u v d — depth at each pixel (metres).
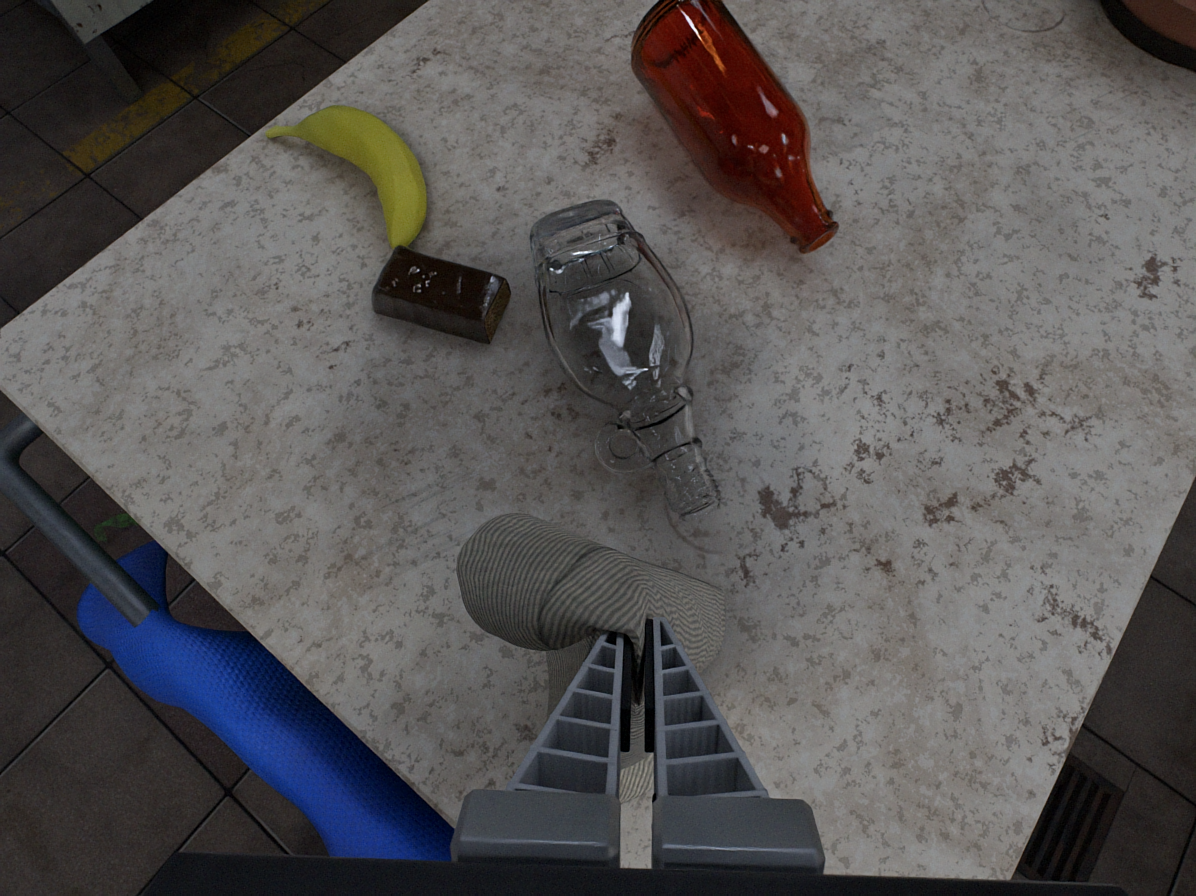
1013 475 0.400
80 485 1.249
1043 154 0.497
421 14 0.546
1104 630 0.367
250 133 1.581
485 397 0.416
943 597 0.373
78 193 1.507
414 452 0.401
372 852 0.359
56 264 1.433
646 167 0.487
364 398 0.414
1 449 0.455
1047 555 0.382
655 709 0.138
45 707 1.100
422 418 0.410
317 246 0.457
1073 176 0.489
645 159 0.490
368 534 0.382
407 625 0.363
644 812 0.331
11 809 1.045
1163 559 1.218
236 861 0.092
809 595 0.372
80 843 1.028
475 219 0.467
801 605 0.370
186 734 1.088
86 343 0.427
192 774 1.066
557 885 0.089
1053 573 0.378
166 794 1.055
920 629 0.366
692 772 0.123
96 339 0.428
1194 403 0.420
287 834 1.036
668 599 0.202
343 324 0.434
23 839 1.029
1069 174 0.490
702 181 0.482
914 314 0.442
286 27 1.718
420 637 0.361
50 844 1.027
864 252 0.461
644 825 0.329
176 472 0.395
